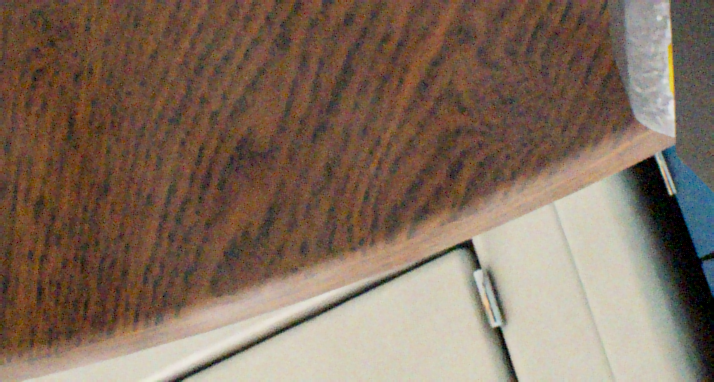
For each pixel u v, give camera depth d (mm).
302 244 213
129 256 213
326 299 1526
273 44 208
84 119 209
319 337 1518
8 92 206
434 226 211
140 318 213
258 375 1542
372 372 1485
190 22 207
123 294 213
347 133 210
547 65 204
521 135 207
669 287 1400
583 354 1392
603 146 204
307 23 207
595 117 203
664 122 76
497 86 206
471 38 205
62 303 212
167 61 208
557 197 214
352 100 209
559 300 1412
